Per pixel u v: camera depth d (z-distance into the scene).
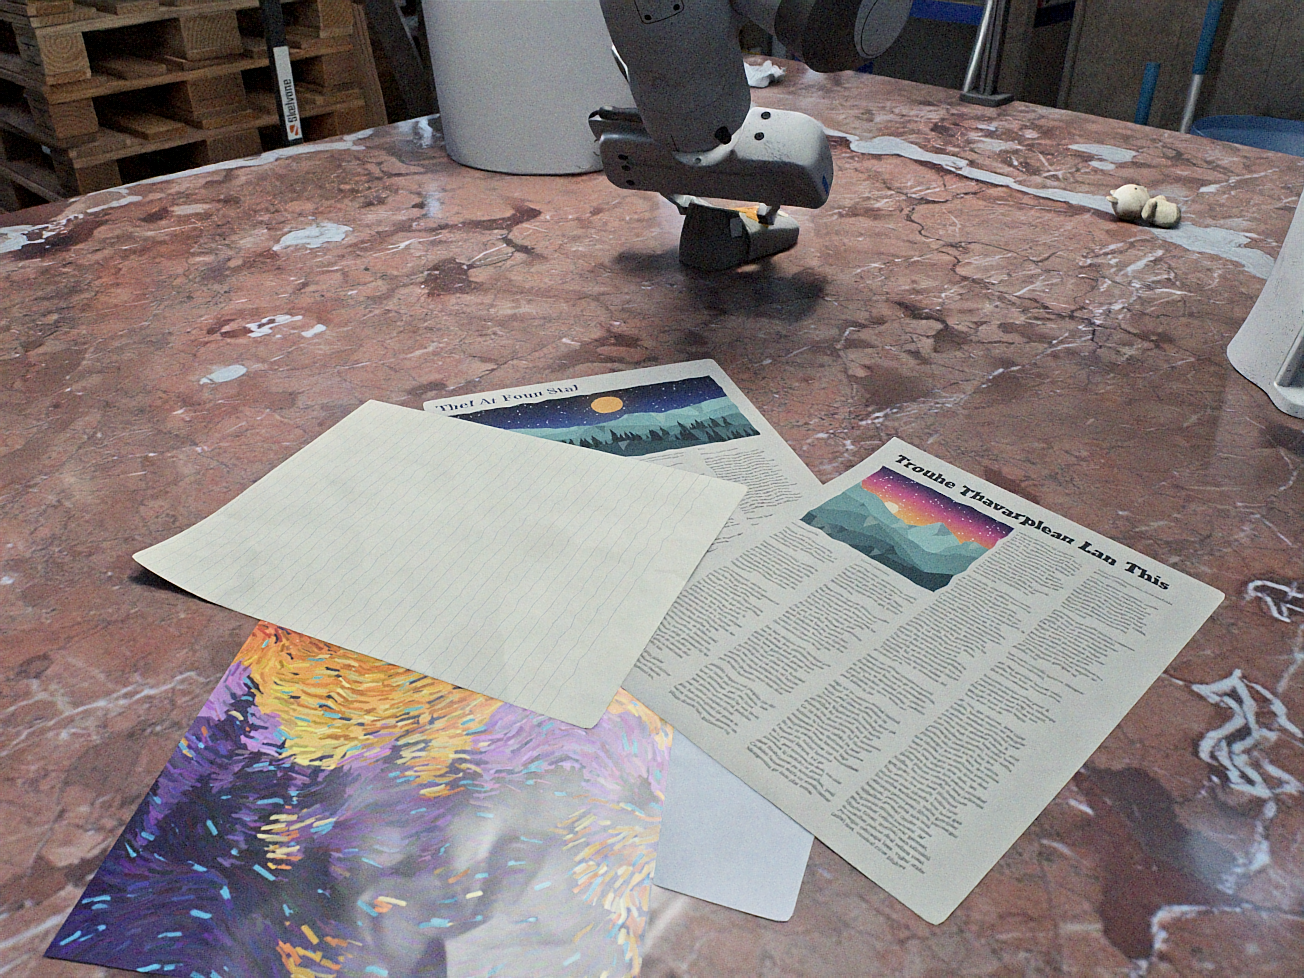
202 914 0.373
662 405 0.705
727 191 0.876
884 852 0.399
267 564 0.552
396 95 4.544
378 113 2.811
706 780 0.430
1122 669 0.485
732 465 0.640
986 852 0.398
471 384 0.731
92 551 0.563
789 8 0.668
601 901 0.380
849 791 0.424
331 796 0.420
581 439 0.666
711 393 0.720
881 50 0.691
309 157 1.233
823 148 0.826
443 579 0.541
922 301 0.861
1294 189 1.154
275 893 0.382
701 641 0.501
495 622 0.511
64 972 0.353
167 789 0.423
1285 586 0.539
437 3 1.094
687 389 0.724
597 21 1.076
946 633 0.508
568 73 1.096
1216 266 0.939
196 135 2.470
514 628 0.508
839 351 0.779
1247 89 2.475
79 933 0.365
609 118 0.846
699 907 0.379
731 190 0.873
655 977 0.355
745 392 0.722
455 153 1.201
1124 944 0.364
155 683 0.476
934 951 0.363
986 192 1.121
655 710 0.462
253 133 2.578
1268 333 0.727
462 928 0.370
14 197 2.693
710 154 0.833
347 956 0.360
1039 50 3.739
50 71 2.173
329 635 0.504
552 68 1.090
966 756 0.440
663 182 0.891
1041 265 0.935
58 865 0.390
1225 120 2.398
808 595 0.531
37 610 0.520
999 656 0.494
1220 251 0.974
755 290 0.879
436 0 1.093
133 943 0.362
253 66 2.518
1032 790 0.424
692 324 0.819
